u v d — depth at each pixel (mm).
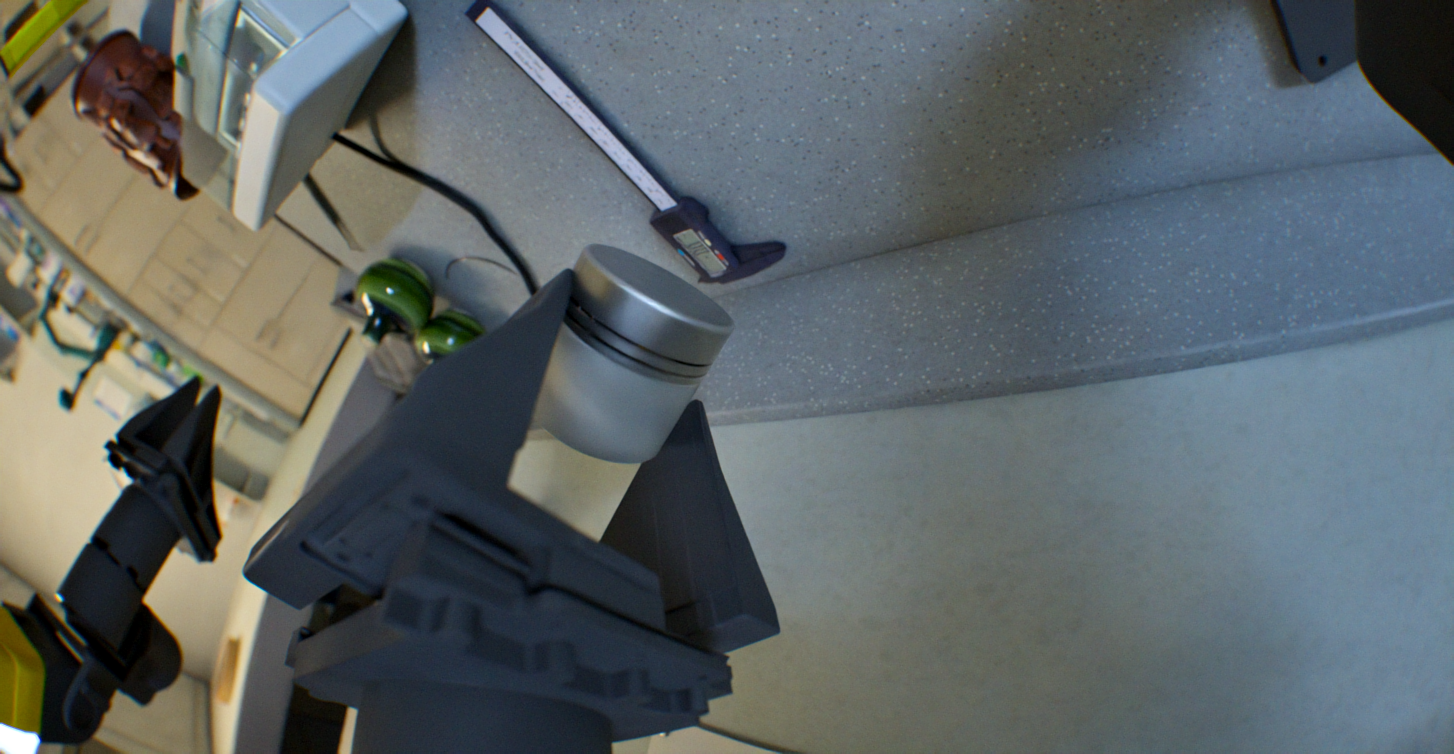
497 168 293
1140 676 126
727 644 126
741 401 298
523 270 382
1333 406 113
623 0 187
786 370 290
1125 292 188
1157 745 107
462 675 70
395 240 384
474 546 69
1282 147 139
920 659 183
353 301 910
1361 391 103
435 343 436
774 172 261
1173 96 152
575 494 377
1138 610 140
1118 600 148
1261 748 77
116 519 158
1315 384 122
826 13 178
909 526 220
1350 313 106
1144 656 130
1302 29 84
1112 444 180
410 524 69
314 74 151
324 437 1193
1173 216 185
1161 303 174
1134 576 148
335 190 334
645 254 344
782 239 304
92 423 1188
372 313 383
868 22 177
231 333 1582
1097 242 208
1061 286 211
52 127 671
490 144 276
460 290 437
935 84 194
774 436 295
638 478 163
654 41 204
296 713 1745
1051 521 181
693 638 120
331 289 2005
